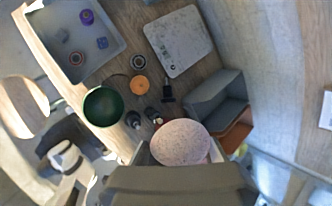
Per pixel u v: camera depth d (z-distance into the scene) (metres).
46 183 0.989
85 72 0.349
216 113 0.570
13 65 0.748
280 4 0.259
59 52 0.305
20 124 0.433
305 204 0.378
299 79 0.333
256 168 0.906
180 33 0.442
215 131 0.527
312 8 0.189
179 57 0.457
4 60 0.698
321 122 0.289
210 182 0.074
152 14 0.408
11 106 0.404
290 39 0.294
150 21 0.410
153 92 0.460
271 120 0.537
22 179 0.859
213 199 0.064
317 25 0.201
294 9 0.237
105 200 0.079
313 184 0.398
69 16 0.297
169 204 0.064
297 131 0.431
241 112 0.530
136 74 0.423
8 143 0.783
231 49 0.511
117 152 0.436
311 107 0.320
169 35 0.426
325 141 0.310
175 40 0.438
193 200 0.065
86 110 0.334
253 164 0.913
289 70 0.349
